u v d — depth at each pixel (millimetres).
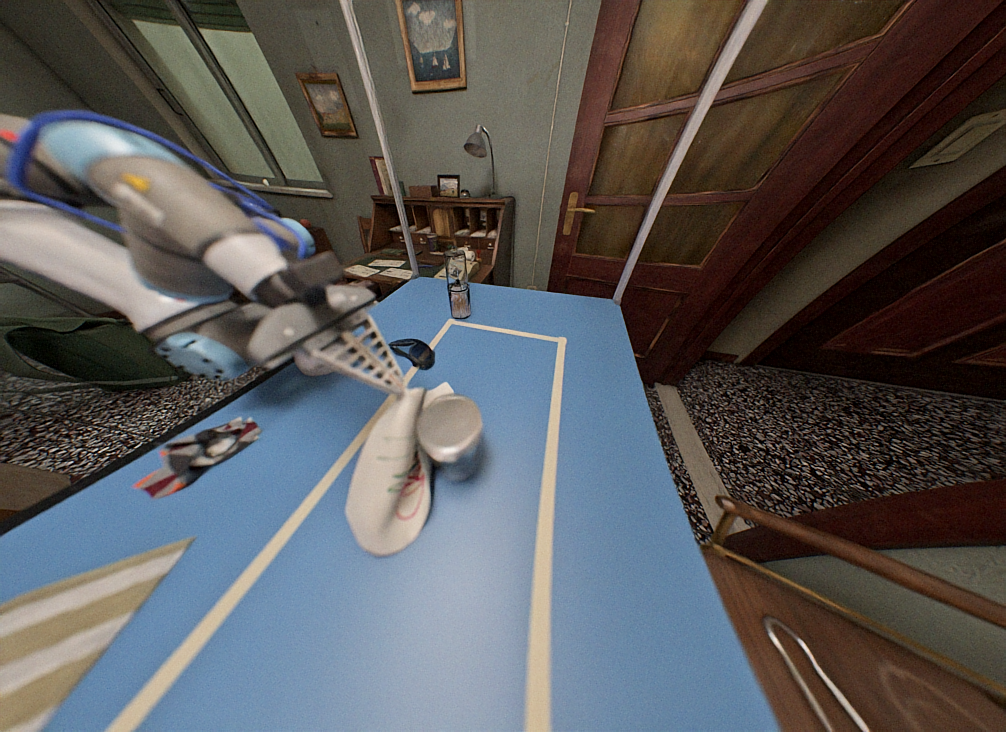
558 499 344
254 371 1778
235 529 339
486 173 1490
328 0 1326
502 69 1222
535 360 578
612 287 1345
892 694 372
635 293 1306
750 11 465
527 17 1124
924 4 740
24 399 1680
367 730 234
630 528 320
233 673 262
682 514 334
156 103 2025
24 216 320
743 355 1688
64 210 333
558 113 1240
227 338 378
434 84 1330
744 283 1112
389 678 247
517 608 270
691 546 311
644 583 286
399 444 308
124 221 253
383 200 1551
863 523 647
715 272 1100
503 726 230
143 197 233
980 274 1258
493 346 626
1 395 1715
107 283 339
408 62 1317
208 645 275
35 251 321
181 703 257
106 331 1471
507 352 605
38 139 312
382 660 253
